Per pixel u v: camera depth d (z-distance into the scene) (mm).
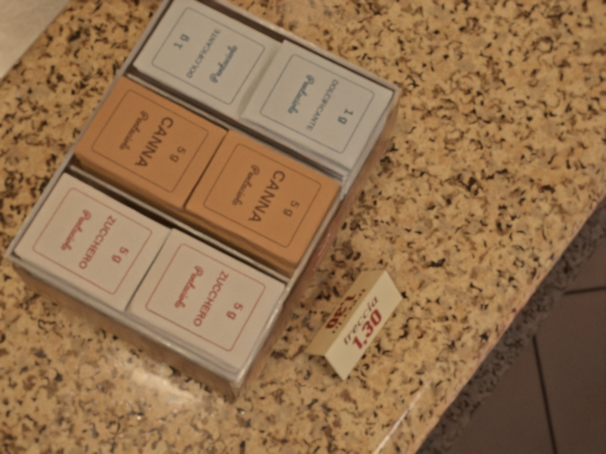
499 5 775
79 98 758
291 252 675
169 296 672
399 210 740
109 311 670
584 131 753
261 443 704
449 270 731
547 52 767
